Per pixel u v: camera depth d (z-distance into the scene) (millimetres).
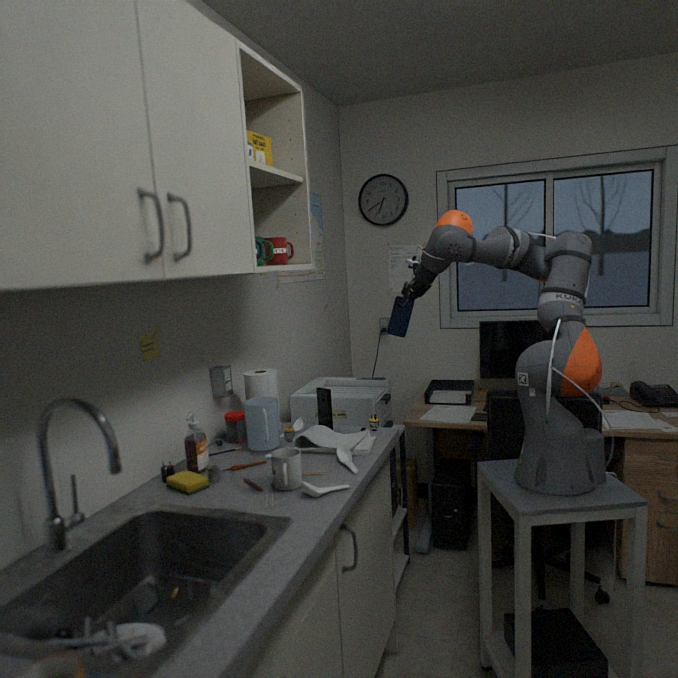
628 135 2683
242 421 1852
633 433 2256
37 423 1114
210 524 1308
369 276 3248
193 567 1337
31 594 1051
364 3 1907
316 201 2814
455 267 3091
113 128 980
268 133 1861
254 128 1875
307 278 2696
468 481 2893
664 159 2667
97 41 943
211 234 1285
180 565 1350
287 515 1289
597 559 2596
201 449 1571
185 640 866
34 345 1199
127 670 809
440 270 1788
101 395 1388
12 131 787
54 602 1098
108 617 1207
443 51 2391
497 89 2845
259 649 991
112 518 1320
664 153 2631
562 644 1709
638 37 2356
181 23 1174
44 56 839
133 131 1030
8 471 1138
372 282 3248
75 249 896
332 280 3053
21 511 1167
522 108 2821
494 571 2545
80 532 1257
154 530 1360
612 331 2855
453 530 2727
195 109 1224
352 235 3241
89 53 926
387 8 1954
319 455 1683
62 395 1271
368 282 3256
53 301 1247
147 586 1318
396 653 2045
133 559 1316
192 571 1340
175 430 1681
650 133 2651
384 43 2267
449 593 2397
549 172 2847
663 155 2634
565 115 2760
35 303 1201
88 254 923
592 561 2581
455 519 2714
